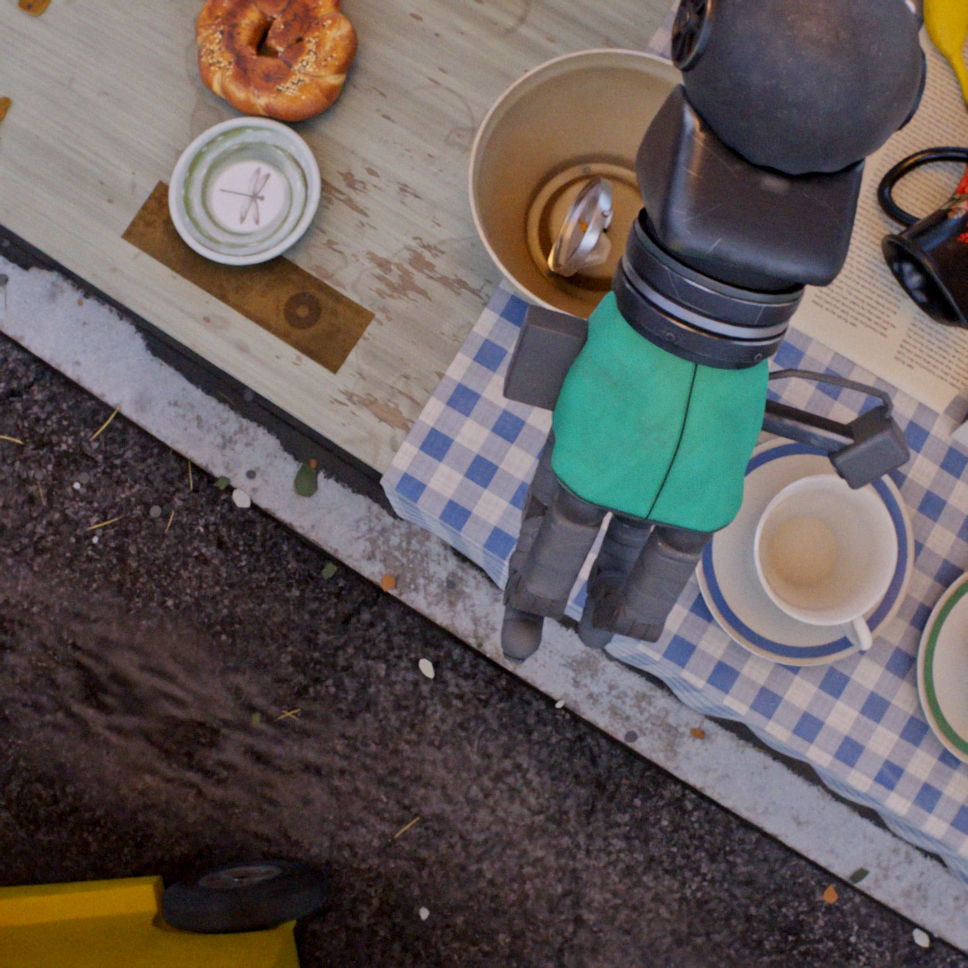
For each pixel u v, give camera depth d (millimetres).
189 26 762
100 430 1515
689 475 376
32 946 1269
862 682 724
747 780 1469
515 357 403
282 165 744
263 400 1519
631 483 380
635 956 1457
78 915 1387
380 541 1499
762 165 356
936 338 736
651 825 1467
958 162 723
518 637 452
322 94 723
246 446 1511
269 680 1491
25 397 1522
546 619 1488
